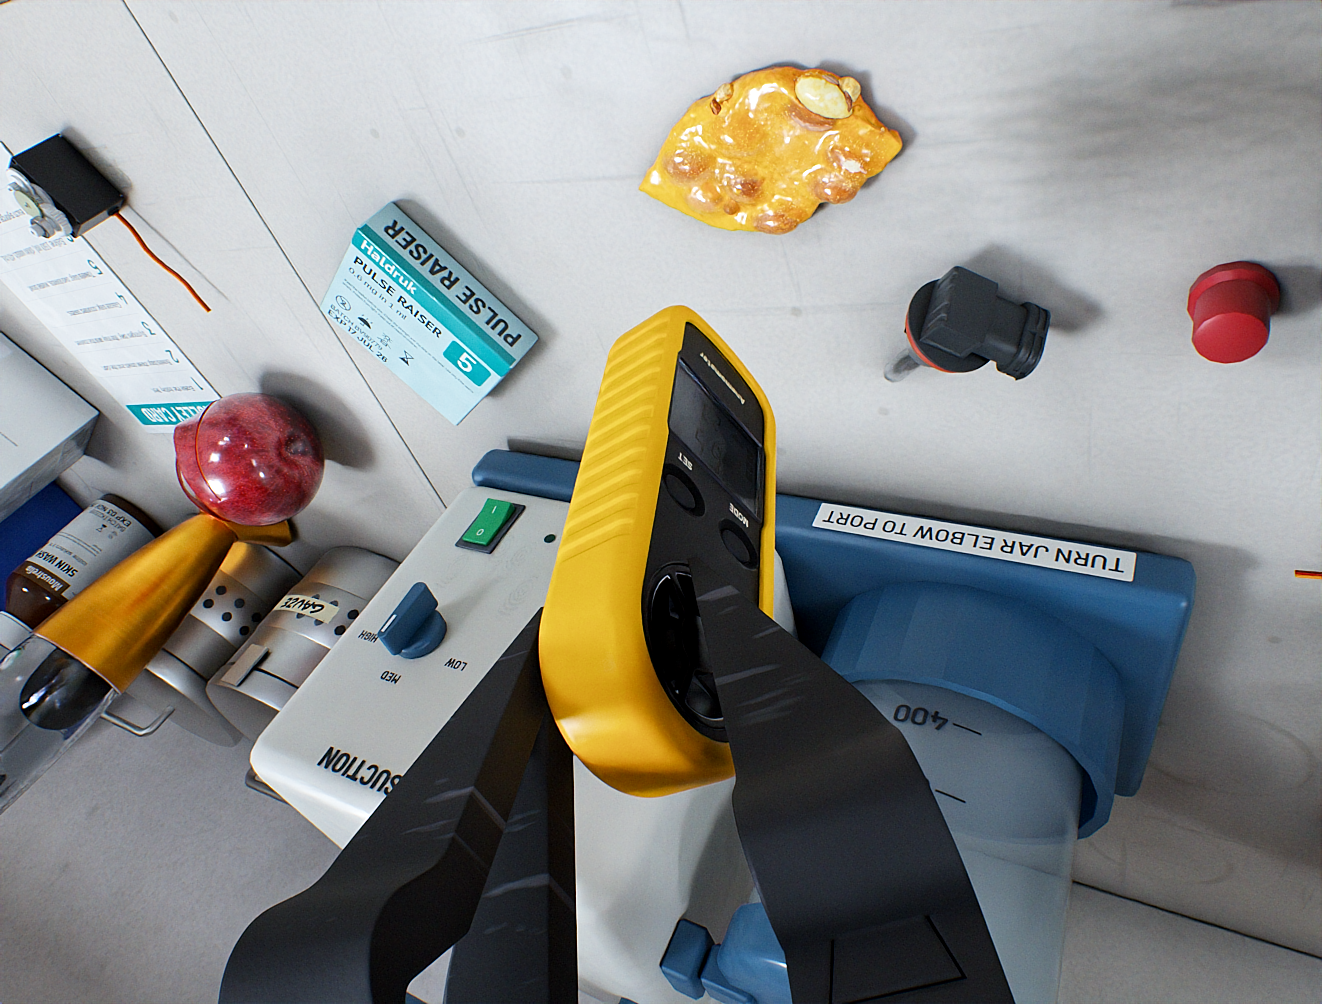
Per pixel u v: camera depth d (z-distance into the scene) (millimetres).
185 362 555
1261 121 210
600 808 288
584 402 405
